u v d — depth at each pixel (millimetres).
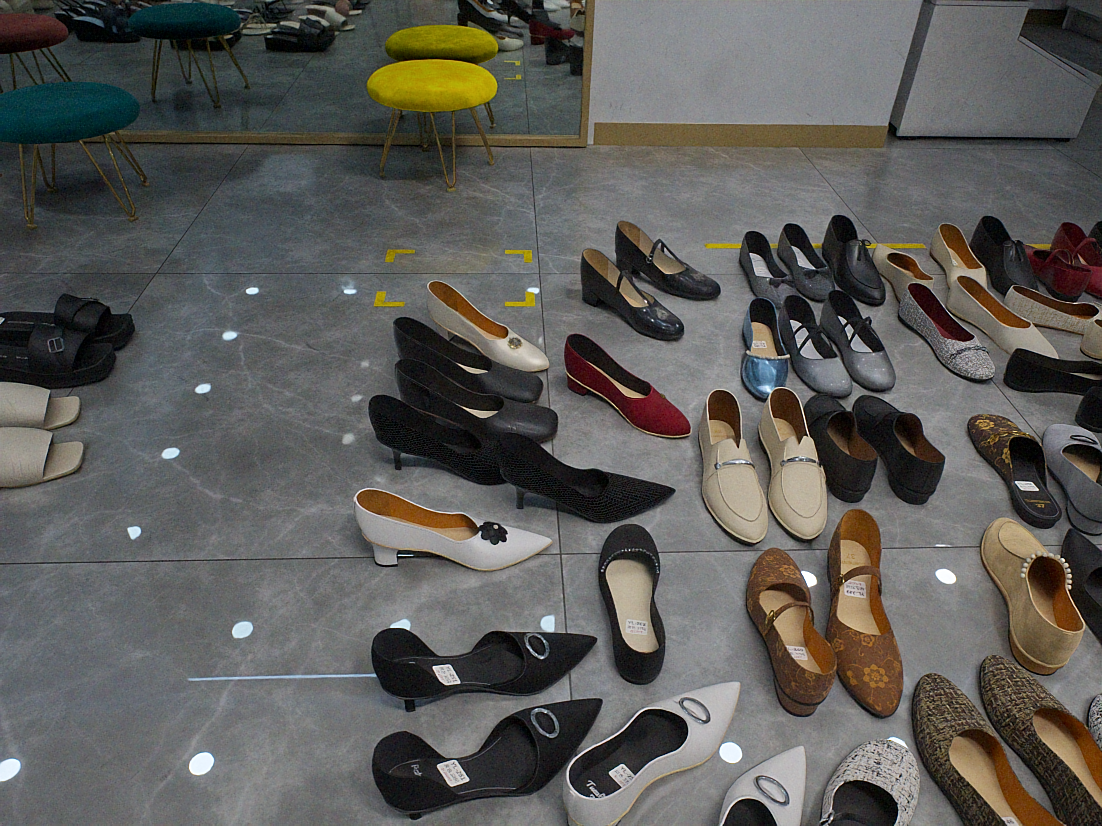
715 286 1636
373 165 2179
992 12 2250
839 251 1719
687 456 1251
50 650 942
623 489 1134
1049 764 828
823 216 1991
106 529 1096
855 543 1065
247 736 864
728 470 1145
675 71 2240
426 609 1004
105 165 2128
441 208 1967
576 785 789
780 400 1277
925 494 1159
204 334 1490
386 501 1039
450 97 1908
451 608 1006
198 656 941
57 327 1347
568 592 1032
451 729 877
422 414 1181
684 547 1099
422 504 1151
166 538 1086
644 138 2348
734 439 1254
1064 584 993
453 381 1358
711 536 1117
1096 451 1277
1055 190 2169
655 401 1298
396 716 887
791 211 2010
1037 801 769
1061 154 2398
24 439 1157
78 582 1023
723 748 868
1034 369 1383
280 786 822
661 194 2074
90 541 1078
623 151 2317
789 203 2050
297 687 912
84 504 1133
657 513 1150
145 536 1088
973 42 2297
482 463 1173
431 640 968
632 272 1720
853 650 933
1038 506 1154
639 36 2179
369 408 1132
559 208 1986
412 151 2271
